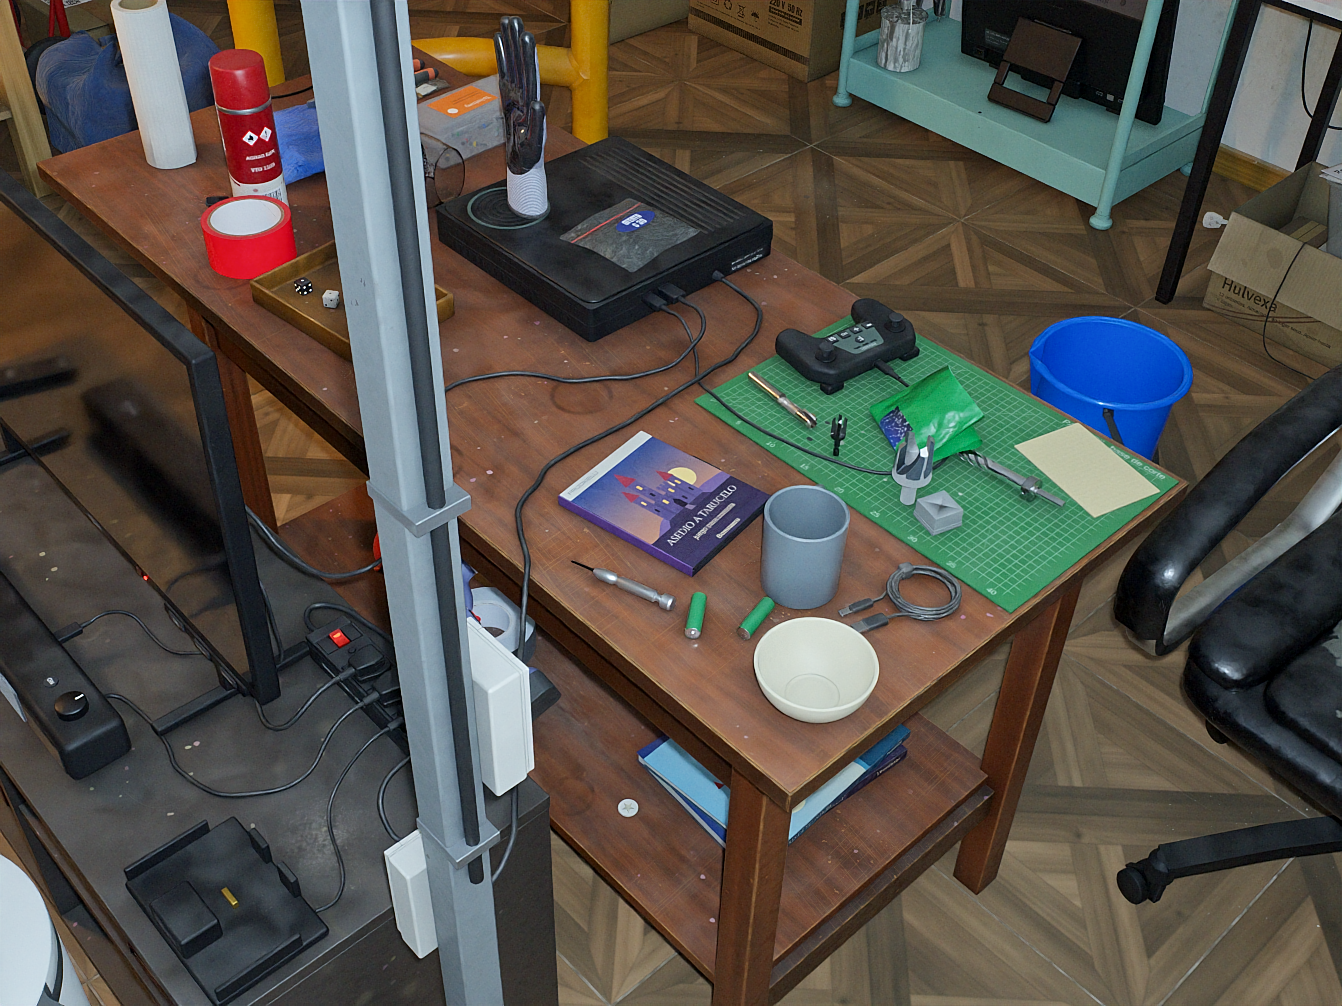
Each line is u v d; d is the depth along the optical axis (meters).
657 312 1.764
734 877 1.461
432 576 0.976
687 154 3.607
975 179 3.553
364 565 2.137
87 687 1.527
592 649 1.500
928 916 1.992
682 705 1.298
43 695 1.517
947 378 1.550
